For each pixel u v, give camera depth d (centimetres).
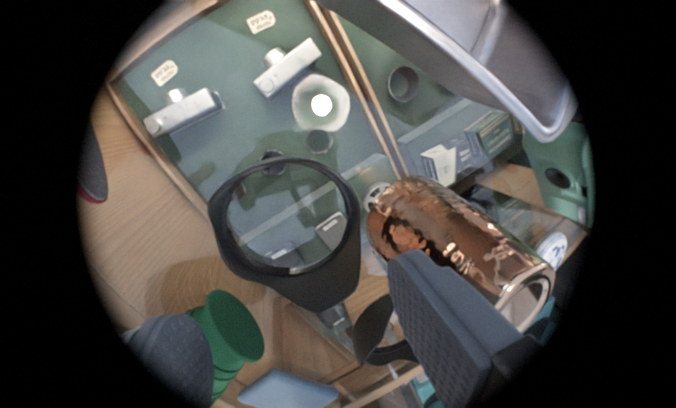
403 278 7.2
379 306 19.5
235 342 12.8
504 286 8.4
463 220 11.9
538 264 8.6
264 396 20.5
